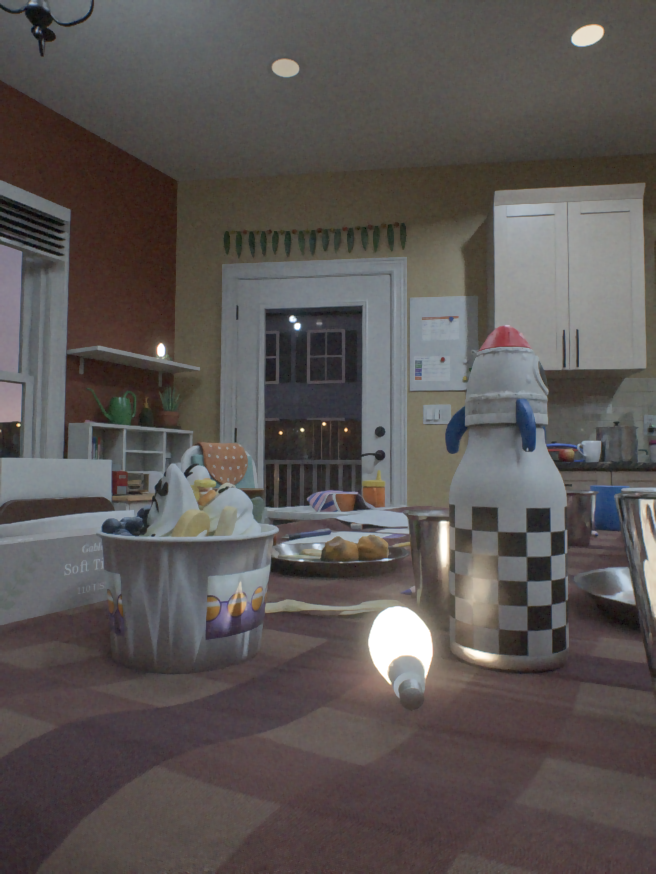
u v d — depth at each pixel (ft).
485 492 1.209
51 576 1.637
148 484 10.455
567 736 0.891
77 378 10.598
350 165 12.106
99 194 11.081
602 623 1.564
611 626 1.534
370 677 1.143
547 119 10.483
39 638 1.389
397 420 11.900
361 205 12.262
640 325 10.413
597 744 0.866
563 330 10.485
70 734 0.779
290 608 1.652
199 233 12.679
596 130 10.812
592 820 0.648
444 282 11.964
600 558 2.737
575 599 1.856
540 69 9.180
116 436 10.729
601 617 1.629
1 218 9.309
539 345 10.639
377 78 9.414
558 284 10.626
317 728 0.908
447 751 0.839
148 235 12.073
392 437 11.907
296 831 0.577
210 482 1.281
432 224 12.055
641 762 0.812
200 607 1.157
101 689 1.038
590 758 0.823
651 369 11.378
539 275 10.702
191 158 11.871
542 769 0.790
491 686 1.100
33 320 10.175
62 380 10.269
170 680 1.116
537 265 10.715
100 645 1.337
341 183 12.340
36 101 10.037
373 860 0.532
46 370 10.087
